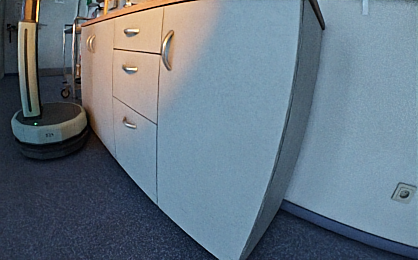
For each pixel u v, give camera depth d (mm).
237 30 361
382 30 449
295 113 362
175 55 497
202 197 459
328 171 594
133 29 627
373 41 475
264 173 332
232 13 365
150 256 470
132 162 756
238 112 371
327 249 461
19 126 755
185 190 509
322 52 611
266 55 322
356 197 502
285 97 301
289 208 692
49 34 2963
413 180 355
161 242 536
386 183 427
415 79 377
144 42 607
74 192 691
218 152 413
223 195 407
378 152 463
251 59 344
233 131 381
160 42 544
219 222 420
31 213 494
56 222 503
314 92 641
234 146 381
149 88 600
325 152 608
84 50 1241
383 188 432
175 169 534
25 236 387
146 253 480
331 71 591
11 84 2175
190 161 483
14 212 459
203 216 462
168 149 550
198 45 437
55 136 852
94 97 1095
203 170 450
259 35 329
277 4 298
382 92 462
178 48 487
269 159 324
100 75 970
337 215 546
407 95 398
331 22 576
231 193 390
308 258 443
